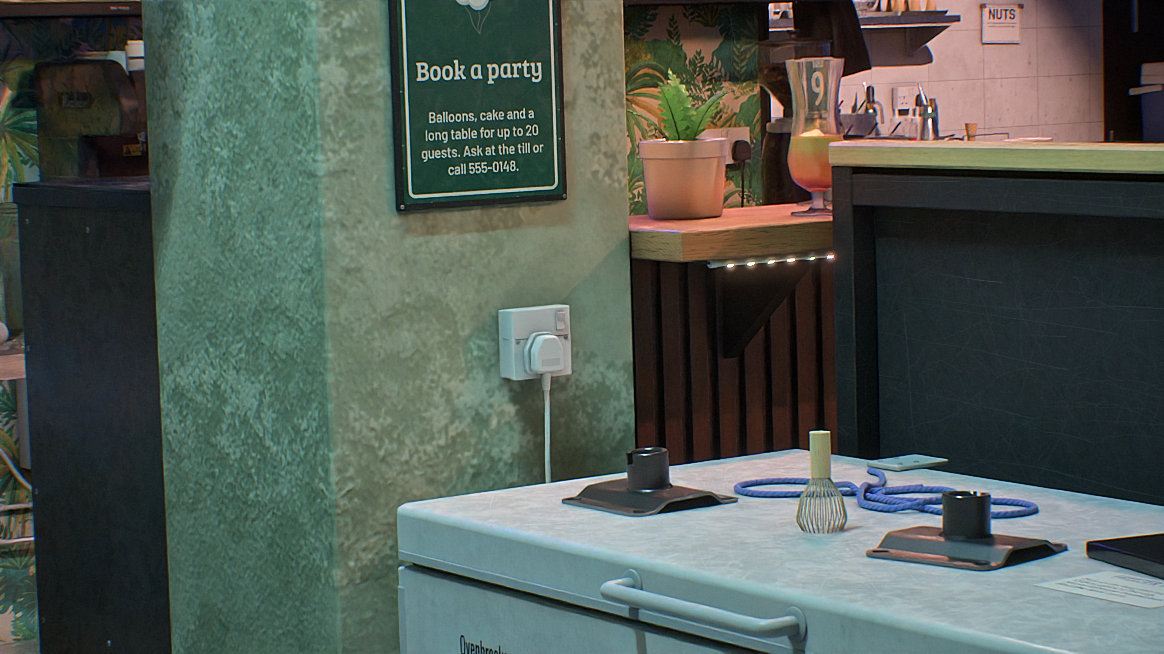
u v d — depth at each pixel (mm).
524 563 2994
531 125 3436
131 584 3838
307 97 3286
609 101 3512
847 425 3585
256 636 3506
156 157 3623
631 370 3559
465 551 3090
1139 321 3207
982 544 2742
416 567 3207
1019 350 3372
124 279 3777
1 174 5754
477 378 3425
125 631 3867
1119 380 3240
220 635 3587
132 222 3742
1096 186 3190
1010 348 3385
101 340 3852
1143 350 3205
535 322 3428
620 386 3551
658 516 3066
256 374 3448
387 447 3357
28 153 5786
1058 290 3309
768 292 3723
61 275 3942
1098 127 11760
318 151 3279
